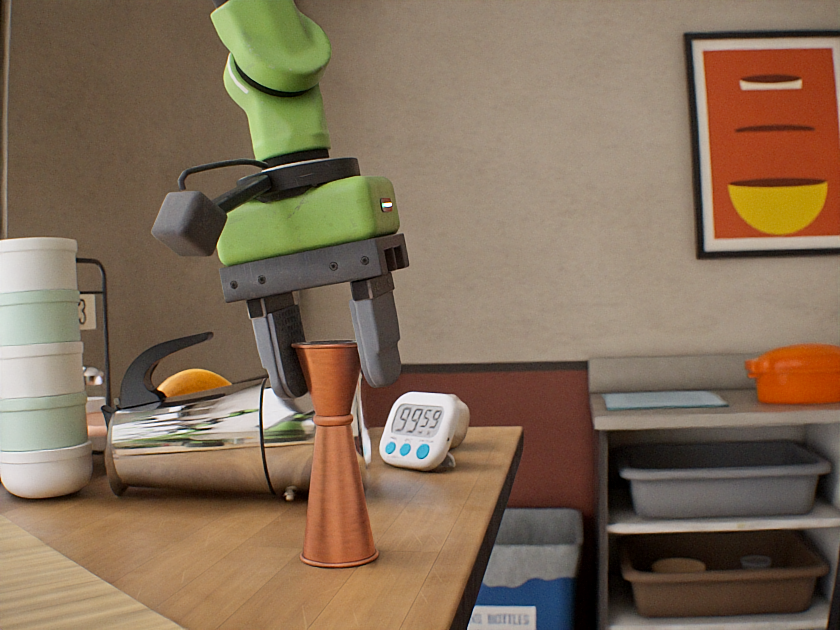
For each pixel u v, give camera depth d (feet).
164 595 1.417
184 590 1.445
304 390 1.660
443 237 8.438
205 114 6.503
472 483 2.278
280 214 1.521
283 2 1.504
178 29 6.018
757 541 7.647
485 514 1.938
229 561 1.620
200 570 1.562
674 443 8.005
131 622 1.197
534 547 6.924
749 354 7.831
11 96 4.077
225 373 6.789
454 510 1.988
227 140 6.939
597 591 7.137
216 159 6.710
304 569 1.565
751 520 6.547
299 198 1.508
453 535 1.772
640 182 8.066
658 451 7.798
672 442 8.008
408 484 2.295
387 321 1.584
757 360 6.800
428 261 8.470
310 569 1.565
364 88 8.560
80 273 4.730
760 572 6.527
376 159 8.550
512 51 8.272
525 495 8.331
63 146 4.562
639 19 8.028
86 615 1.220
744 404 6.784
